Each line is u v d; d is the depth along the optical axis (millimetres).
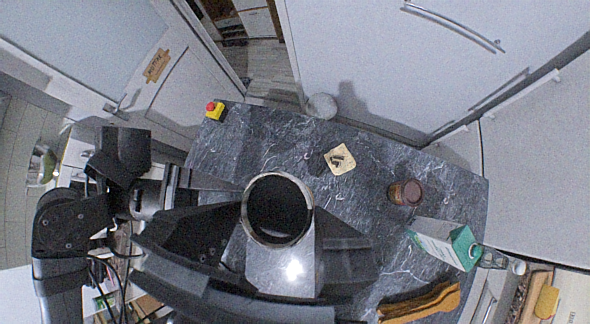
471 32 227
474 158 457
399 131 1067
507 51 198
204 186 144
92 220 59
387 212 374
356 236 61
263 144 477
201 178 145
